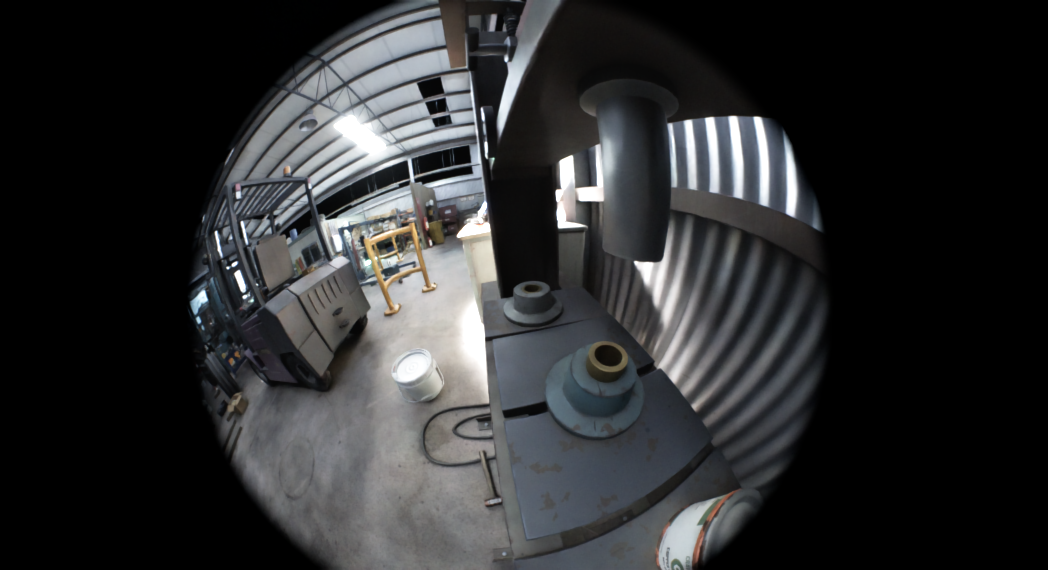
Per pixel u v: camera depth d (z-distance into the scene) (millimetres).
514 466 121
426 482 608
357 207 5436
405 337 1725
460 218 8046
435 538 338
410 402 1066
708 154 178
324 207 6258
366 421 888
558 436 141
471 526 422
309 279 967
